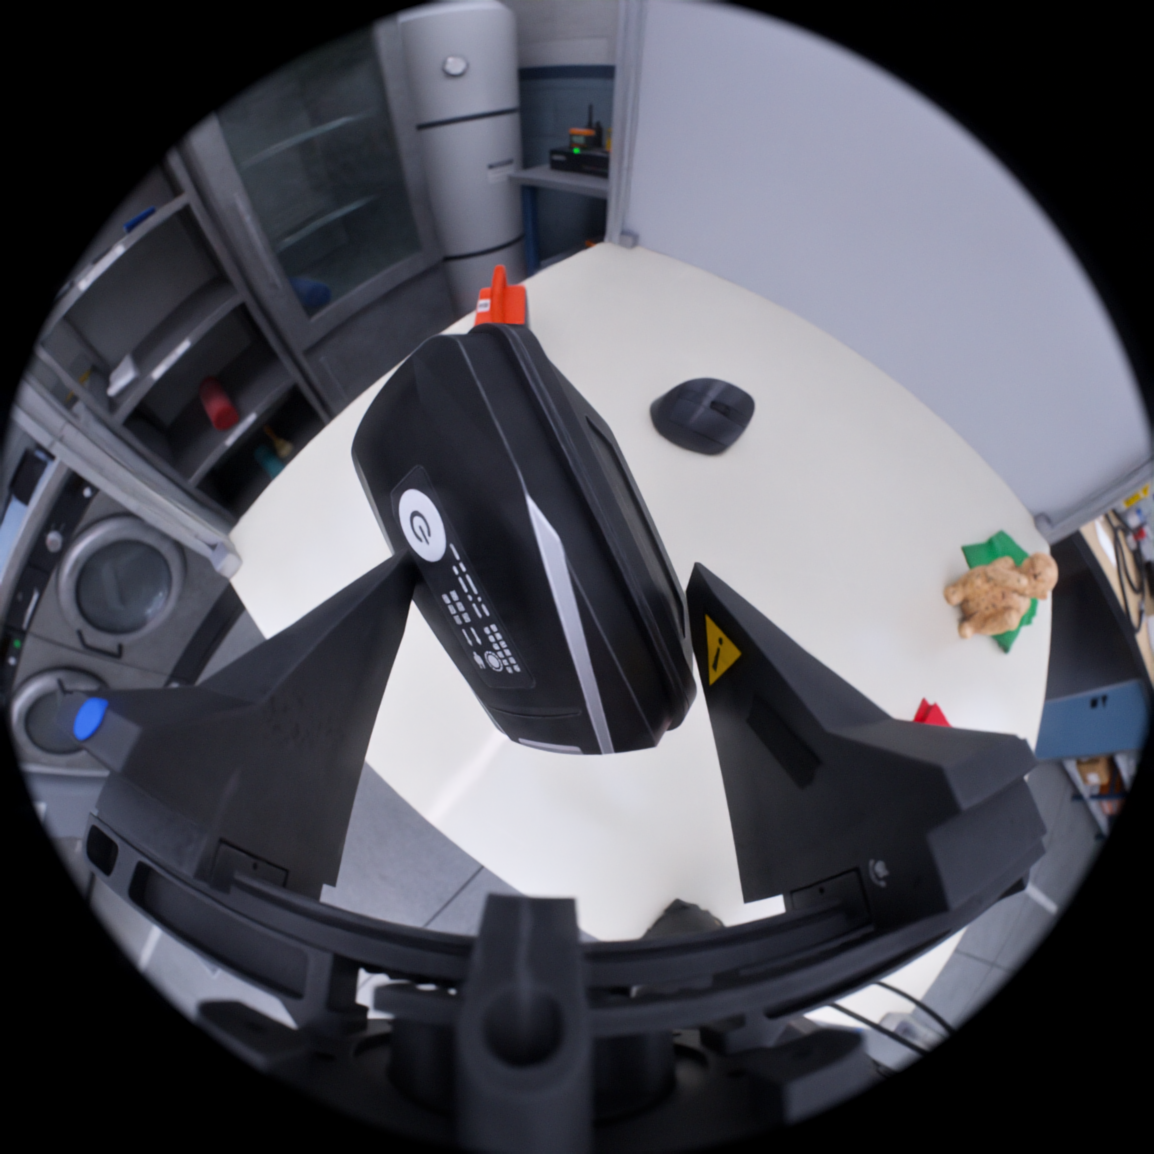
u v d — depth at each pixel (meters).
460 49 0.380
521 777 0.287
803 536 0.367
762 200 0.382
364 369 1.042
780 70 0.171
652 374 0.441
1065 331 0.178
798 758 0.054
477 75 0.488
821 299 0.467
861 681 0.314
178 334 0.553
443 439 0.070
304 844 0.050
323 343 0.854
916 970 0.182
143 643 0.752
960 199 0.178
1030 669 0.308
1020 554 0.337
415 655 0.320
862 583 0.350
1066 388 0.227
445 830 0.269
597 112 0.744
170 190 0.325
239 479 1.175
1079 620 0.631
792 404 0.435
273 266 0.527
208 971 0.562
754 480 0.388
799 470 0.396
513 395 0.070
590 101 0.707
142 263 0.429
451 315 1.176
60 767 0.423
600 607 0.075
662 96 0.290
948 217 0.213
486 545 0.075
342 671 0.066
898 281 0.349
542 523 0.069
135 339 0.574
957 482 0.410
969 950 0.607
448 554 0.082
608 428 0.096
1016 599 0.256
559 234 1.357
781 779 0.058
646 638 0.083
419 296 1.010
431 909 0.848
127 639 0.657
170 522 0.258
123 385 0.454
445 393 0.067
